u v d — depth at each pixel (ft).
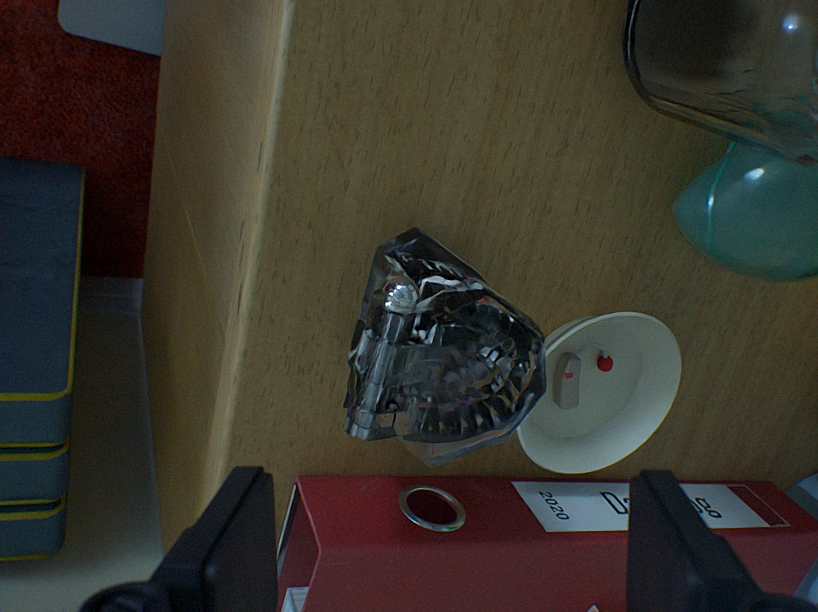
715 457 1.520
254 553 0.454
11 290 2.254
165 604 0.358
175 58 2.527
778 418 1.535
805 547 1.458
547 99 1.053
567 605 1.288
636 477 0.477
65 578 2.104
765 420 1.524
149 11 3.298
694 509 0.425
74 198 3.085
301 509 1.205
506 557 1.175
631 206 1.182
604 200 1.160
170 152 2.537
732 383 1.442
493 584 1.196
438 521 1.322
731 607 0.363
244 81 1.380
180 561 0.380
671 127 1.145
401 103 0.983
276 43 0.916
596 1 1.017
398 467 1.248
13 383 1.829
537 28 1.004
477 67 0.998
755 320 1.389
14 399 1.803
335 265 1.050
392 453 1.231
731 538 1.361
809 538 1.447
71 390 1.877
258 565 0.464
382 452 1.223
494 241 1.123
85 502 2.392
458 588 1.172
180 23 2.435
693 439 1.473
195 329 1.823
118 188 3.641
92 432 2.720
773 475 1.613
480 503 1.239
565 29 1.018
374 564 1.084
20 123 3.382
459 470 1.298
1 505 1.943
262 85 0.980
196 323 1.813
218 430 1.144
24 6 3.200
